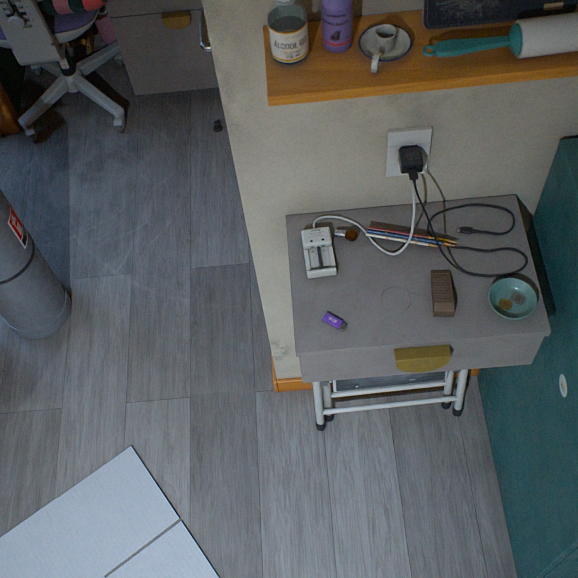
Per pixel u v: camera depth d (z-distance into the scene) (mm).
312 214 1537
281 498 2127
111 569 2061
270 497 2130
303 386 2254
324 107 1291
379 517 2083
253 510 2116
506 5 1080
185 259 2536
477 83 1066
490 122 1347
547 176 1457
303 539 2069
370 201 1522
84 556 2083
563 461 1512
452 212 1516
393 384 2055
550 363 1539
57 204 2686
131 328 2423
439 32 1102
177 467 2191
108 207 2664
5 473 2220
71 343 2413
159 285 2494
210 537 2089
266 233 1595
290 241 1509
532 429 1713
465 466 2134
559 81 1272
